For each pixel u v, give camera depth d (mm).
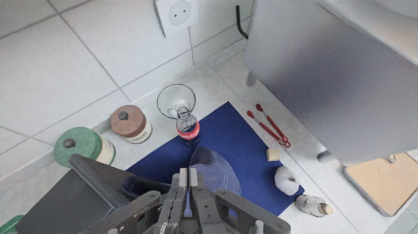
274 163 496
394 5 237
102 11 308
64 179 283
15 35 264
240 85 597
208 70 622
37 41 285
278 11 326
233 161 499
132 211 129
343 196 466
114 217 123
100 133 531
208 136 527
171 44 451
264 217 128
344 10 242
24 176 477
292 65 367
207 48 545
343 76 292
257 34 401
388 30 227
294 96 412
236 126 538
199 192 154
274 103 571
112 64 394
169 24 393
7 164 425
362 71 265
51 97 367
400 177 464
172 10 372
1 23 246
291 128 538
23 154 431
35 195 473
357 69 269
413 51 214
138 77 467
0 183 446
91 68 372
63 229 256
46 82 340
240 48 641
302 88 379
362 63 259
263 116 554
